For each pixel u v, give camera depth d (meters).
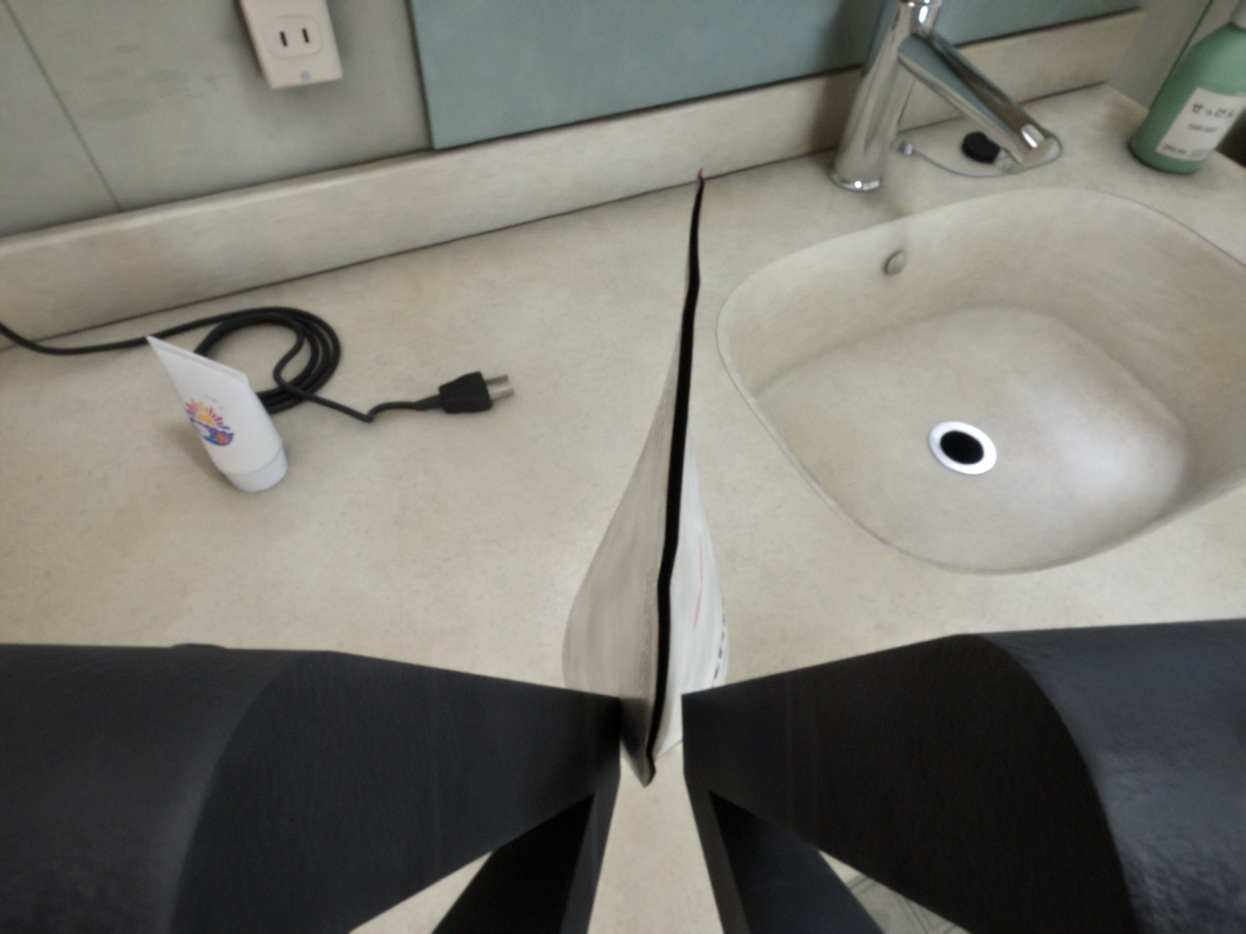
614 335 0.556
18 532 0.432
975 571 0.455
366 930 0.327
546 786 0.056
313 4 0.438
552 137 0.580
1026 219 0.721
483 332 0.551
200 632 0.403
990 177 0.714
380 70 0.504
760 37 0.603
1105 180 0.722
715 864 0.072
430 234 0.595
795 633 0.422
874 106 0.628
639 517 0.095
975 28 0.700
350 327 0.546
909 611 0.434
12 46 0.410
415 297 0.569
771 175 0.695
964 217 0.696
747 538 0.457
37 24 0.407
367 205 0.552
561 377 0.528
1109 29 0.777
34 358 0.511
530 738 0.052
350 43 0.483
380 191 0.549
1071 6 0.735
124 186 0.486
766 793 0.052
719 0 0.563
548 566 0.438
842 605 0.434
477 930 0.060
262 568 0.427
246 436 0.417
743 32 0.593
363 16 0.475
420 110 0.536
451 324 0.554
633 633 0.087
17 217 0.472
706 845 0.077
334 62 0.466
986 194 0.696
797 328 0.681
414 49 0.504
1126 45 0.808
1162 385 0.712
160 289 0.529
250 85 0.476
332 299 0.562
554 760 0.058
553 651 0.407
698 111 0.622
